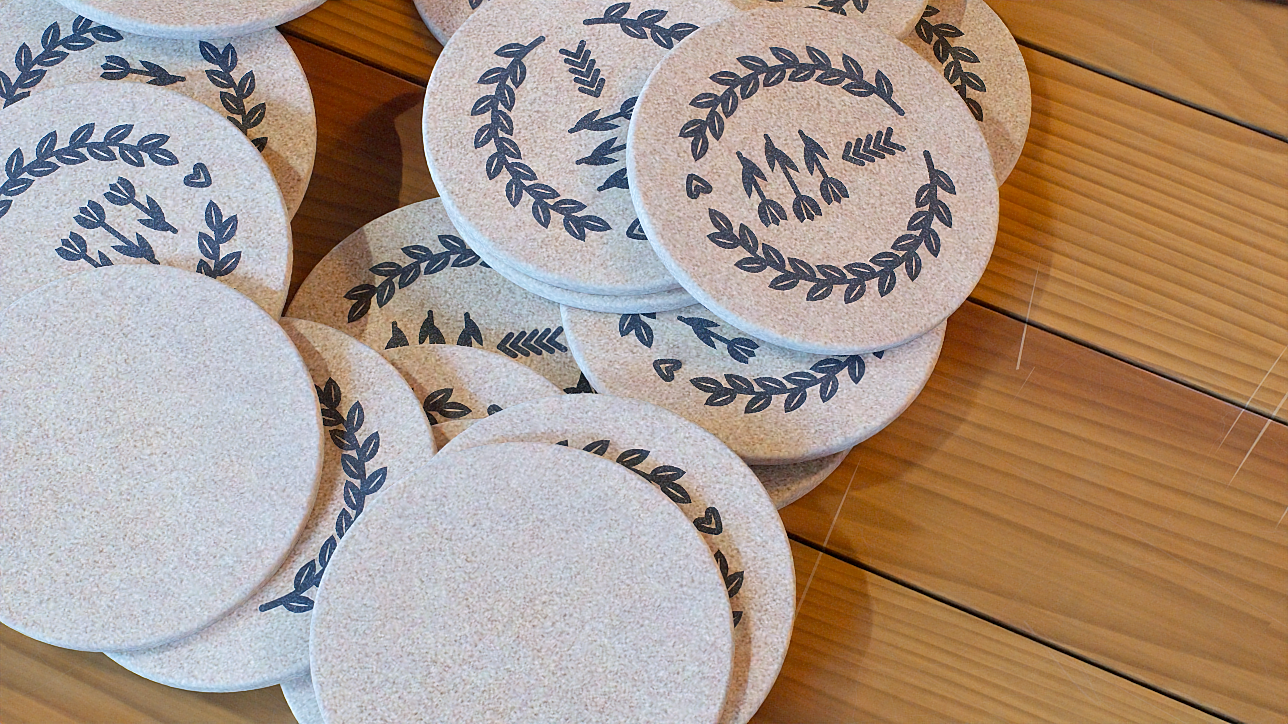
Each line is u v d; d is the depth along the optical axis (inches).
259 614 27.66
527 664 26.91
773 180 29.43
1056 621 28.30
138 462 28.12
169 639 27.52
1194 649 28.14
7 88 30.16
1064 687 27.93
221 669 27.47
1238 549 28.71
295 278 30.43
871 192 29.67
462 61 30.15
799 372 29.02
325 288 30.00
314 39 32.11
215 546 27.76
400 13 32.27
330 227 30.77
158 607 27.58
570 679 26.86
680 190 29.11
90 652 28.16
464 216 29.28
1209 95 31.64
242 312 28.61
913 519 28.90
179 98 29.71
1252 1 32.32
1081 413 29.53
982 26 31.76
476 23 30.39
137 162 29.48
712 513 27.75
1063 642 28.18
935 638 28.21
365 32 32.13
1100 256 30.54
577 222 29.32
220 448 28.12
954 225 29.75
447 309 29.76
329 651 26.90
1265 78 31.76
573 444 27.99
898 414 28.94
